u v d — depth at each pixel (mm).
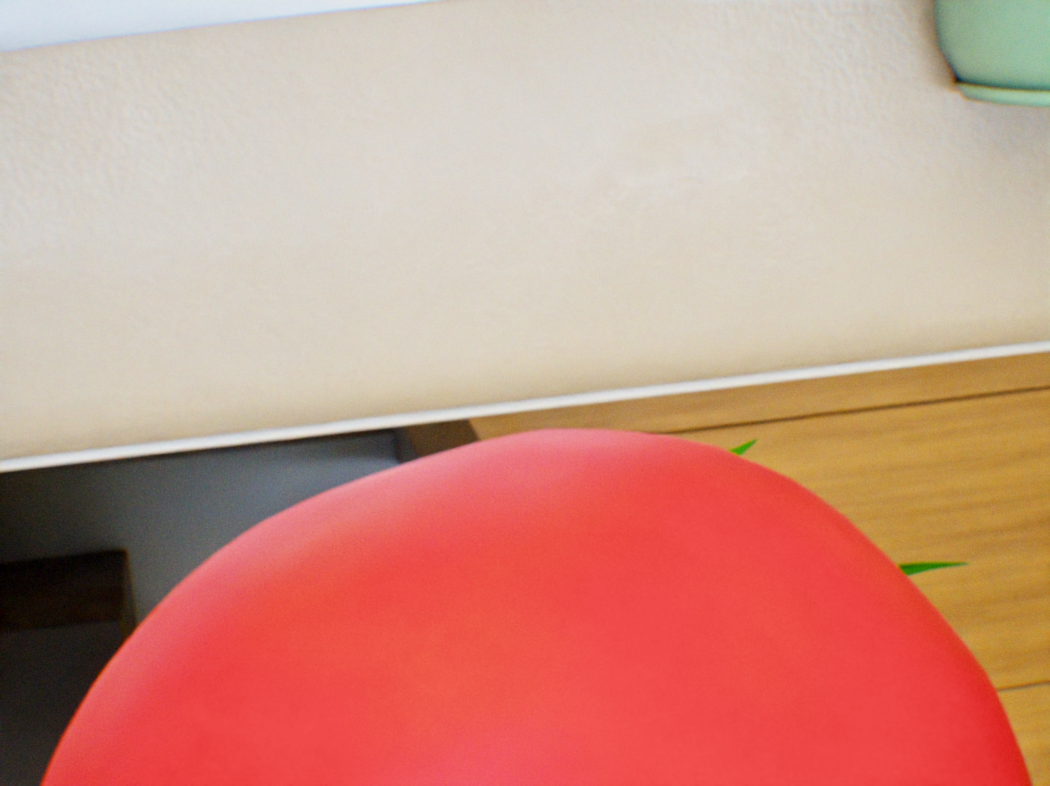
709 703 109
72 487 995
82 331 452
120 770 114
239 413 467
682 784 106
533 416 1180
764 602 116
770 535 120
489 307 466
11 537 996
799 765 110
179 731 112
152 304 453
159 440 475
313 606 114
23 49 436
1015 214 480
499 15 450
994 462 1230
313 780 107
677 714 108
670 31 457
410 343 465
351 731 107
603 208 464
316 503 128
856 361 500
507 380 475
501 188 459
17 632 903
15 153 440
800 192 470
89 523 1001
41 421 458
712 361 482
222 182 449
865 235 475
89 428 462
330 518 123
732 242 471
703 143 464
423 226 458
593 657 108
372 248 458
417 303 463
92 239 447
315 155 451
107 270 449
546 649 108
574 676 107
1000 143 475
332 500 126
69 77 439
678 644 111
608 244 466
